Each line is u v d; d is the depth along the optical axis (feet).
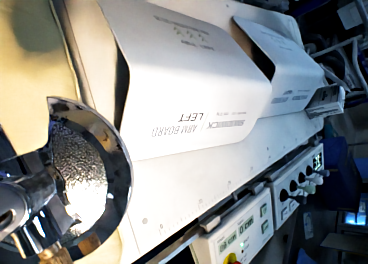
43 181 0.283
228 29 2.072
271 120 2.306
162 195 1.336
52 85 0.825
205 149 1.629
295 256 4.425
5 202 0.217
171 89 1.107
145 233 1.228
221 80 1.334
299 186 2.279
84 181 0.326
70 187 0.318
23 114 0.754
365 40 7.719
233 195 1.843
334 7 8.870
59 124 0.327
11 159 0.259
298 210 4.802
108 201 0.348
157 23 1.350
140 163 1.278
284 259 4.276
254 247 1.855
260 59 2.367
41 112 0.789
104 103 1.198
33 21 0.819
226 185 1.710
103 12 1.113
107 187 0.344
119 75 1.282
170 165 1.409
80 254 0.348
